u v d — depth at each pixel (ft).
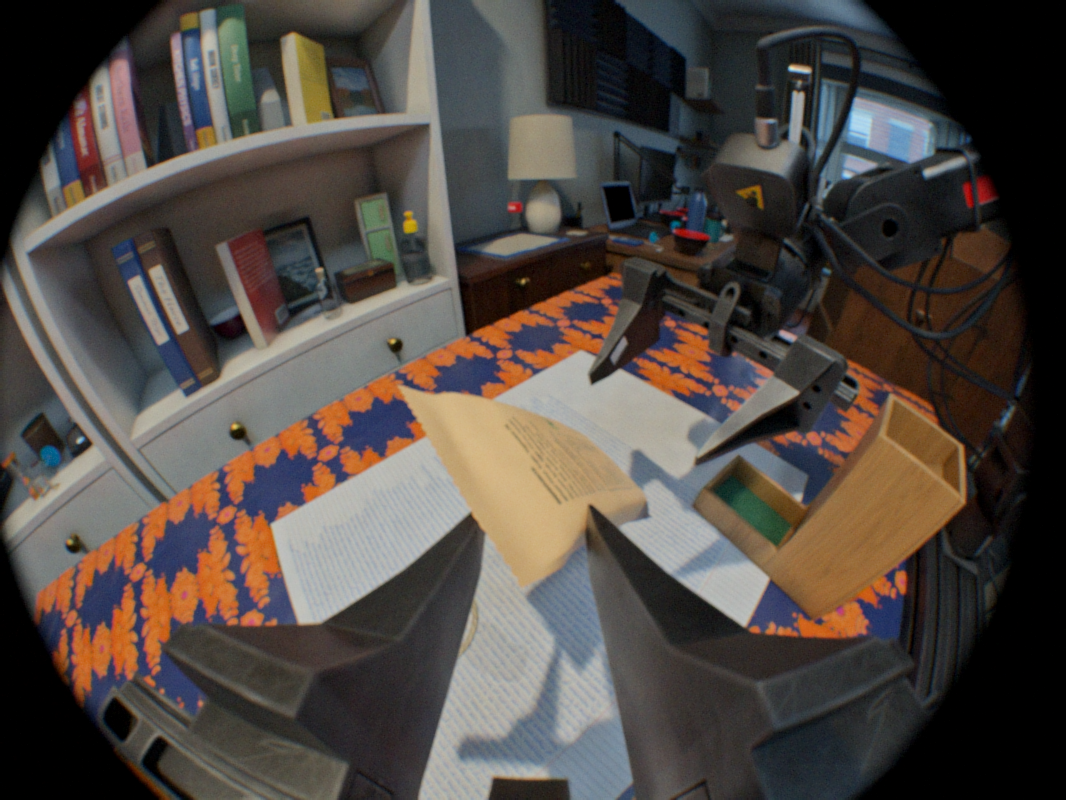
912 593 0.562
